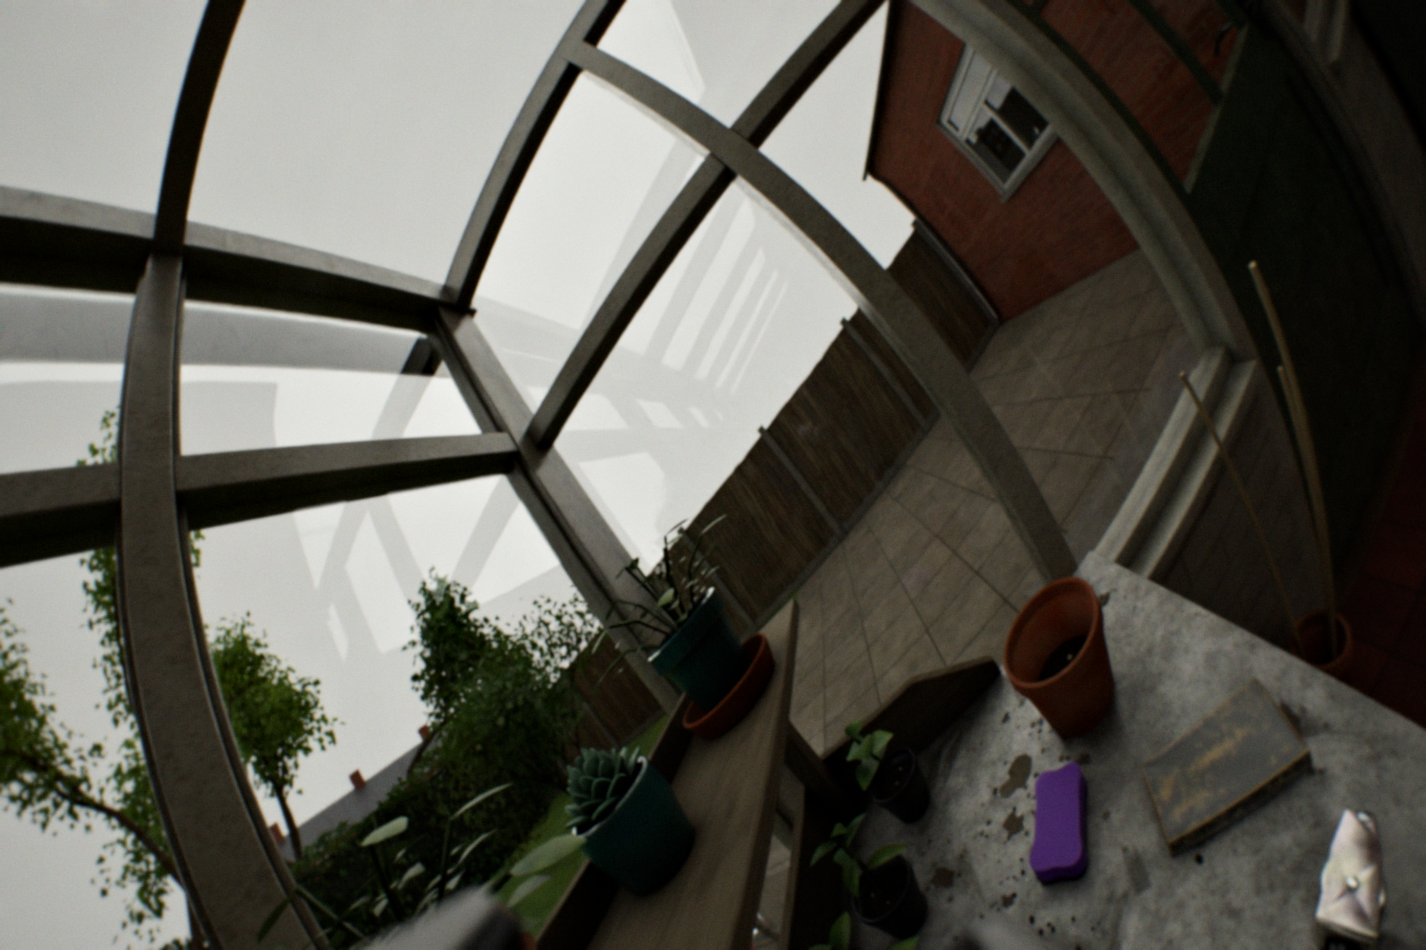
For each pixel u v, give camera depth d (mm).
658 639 668
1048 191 2070
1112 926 88
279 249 436
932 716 464
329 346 611
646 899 211
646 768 255
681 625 414
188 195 233
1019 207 2554
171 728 108
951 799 352
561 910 206
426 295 769
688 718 426
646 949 161
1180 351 827
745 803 233
